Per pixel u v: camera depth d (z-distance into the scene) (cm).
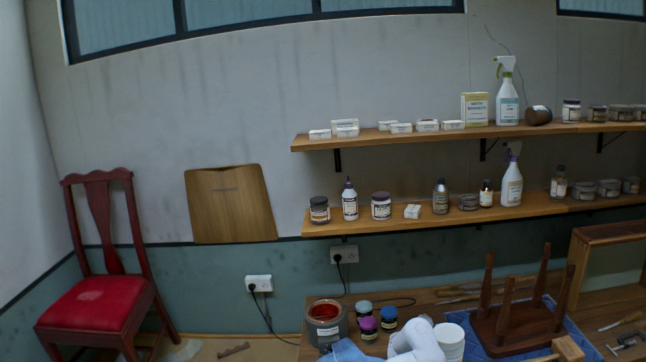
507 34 124.8
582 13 122.0
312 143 119.0
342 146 118.6
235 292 164.4
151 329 175.0
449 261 156.5
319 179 145.5
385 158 142.1
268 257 157.5
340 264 157.8
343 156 142.3
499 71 118.2
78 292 129.6
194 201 148.9
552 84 130.1
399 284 160.7
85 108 137.3
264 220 150.8
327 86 133.7
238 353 158.8
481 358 112.4
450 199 144.3
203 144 141.8
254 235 153.2
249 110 137.1
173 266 160.9
